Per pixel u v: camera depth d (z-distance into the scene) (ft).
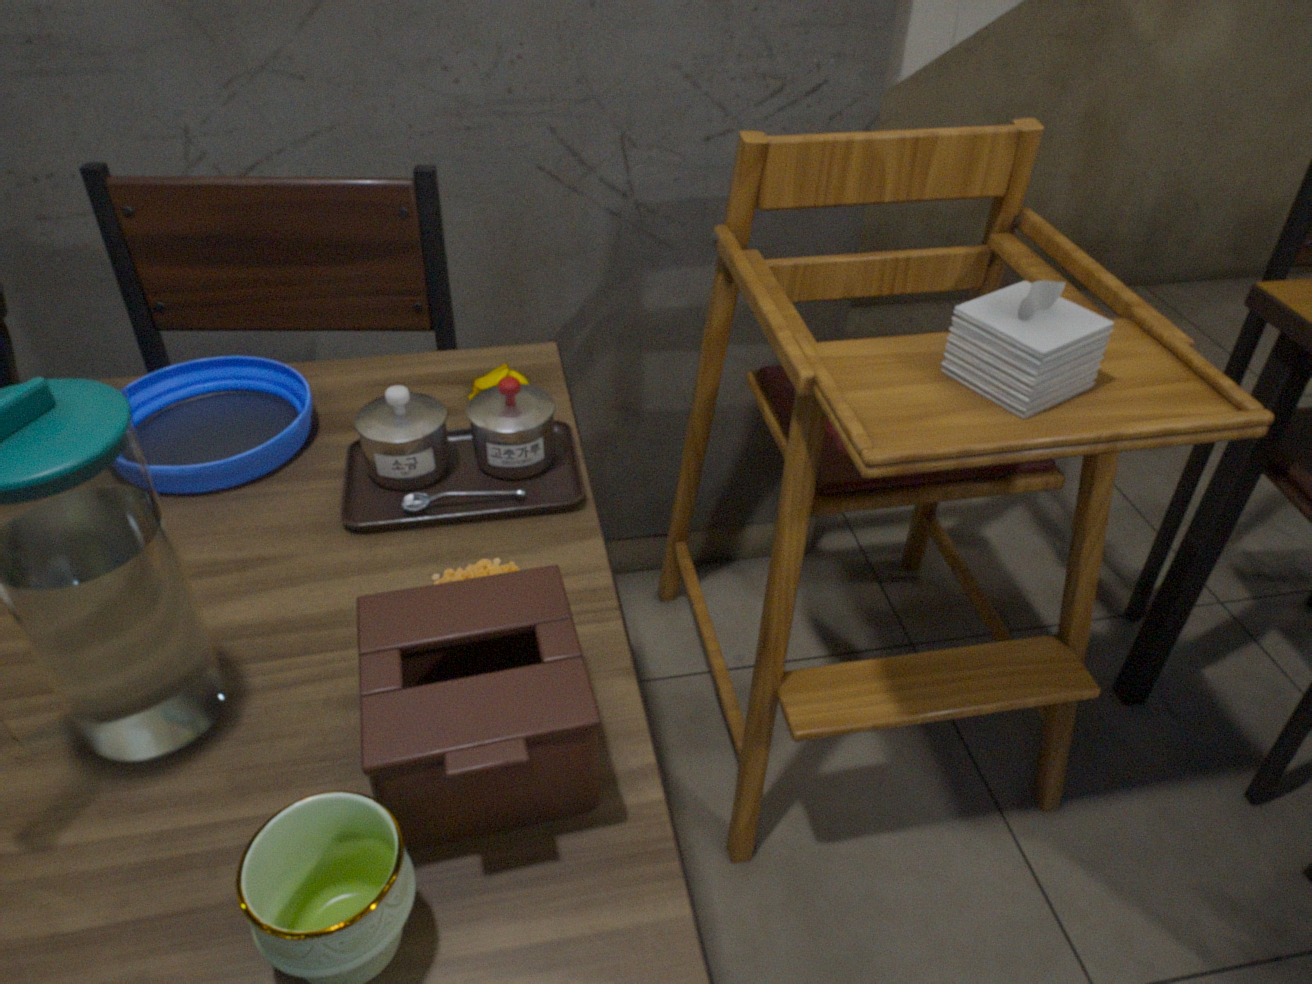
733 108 4.287
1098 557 3.932
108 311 4.320
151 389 2.992
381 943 1.576
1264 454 4.163
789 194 3.893
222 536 2.568
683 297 4.819
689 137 4.330
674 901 1.797
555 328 4.791
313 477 2.774
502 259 4.518
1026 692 3.954
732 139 4.372
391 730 1.723
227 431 2.907
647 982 1.680
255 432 2.912
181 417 2.969
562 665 1.848
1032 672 4.038
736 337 5.020
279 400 3.064
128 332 4.396
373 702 1.771
